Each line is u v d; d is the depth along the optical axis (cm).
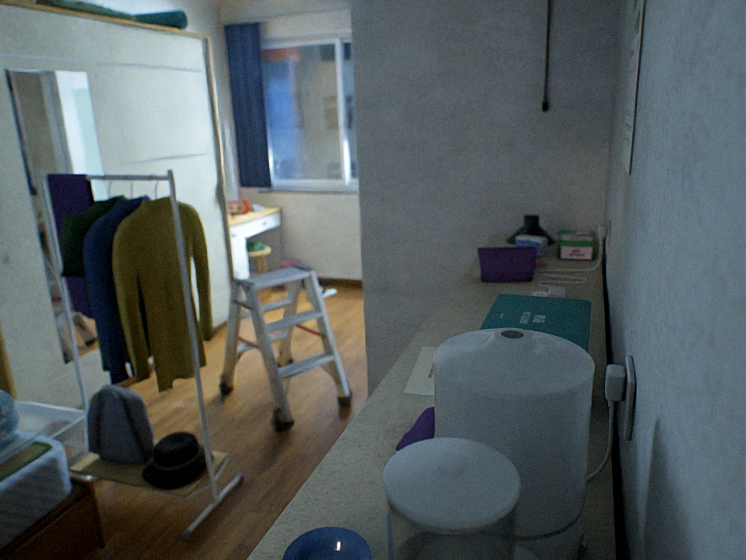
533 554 60.2
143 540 231.8
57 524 203.3
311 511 76.4
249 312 310.3
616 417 101.0
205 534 233.8
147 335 232.4
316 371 377.5
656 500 49.3
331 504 77.6
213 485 245.2
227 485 264.3
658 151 64.2
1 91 273.5
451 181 260.3
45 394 306.4
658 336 54.6
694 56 44.6
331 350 329.7
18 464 197.3
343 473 84.1
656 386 53.8
